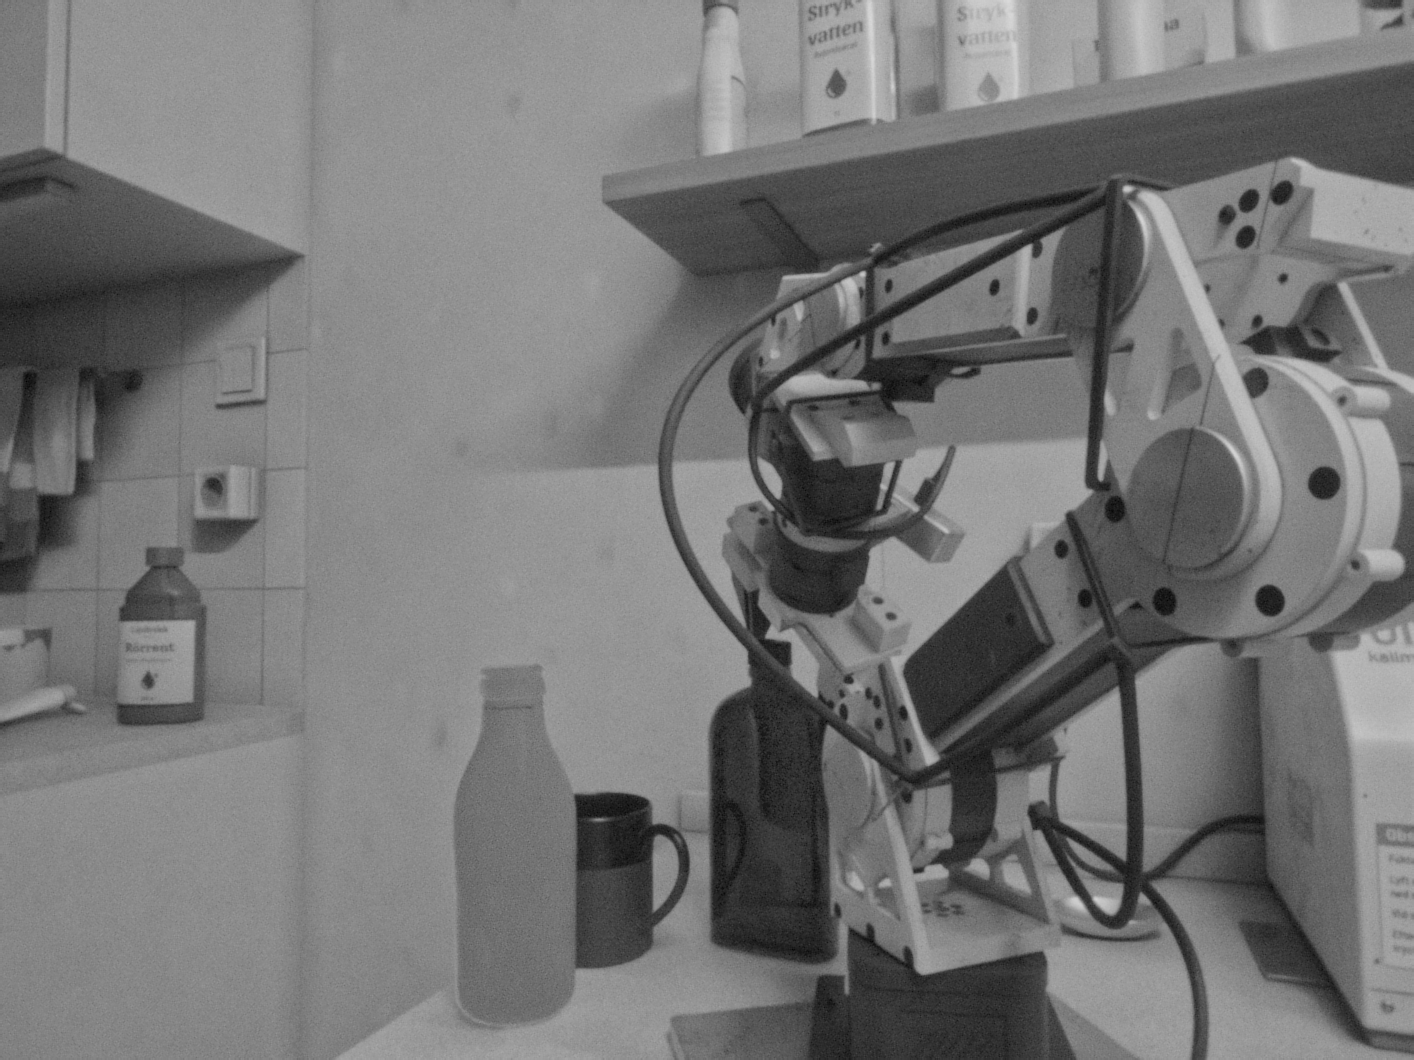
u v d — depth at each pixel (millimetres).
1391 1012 501
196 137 1047
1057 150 708
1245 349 284
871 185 768
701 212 821
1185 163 734
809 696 364
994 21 798
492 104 1110
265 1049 1096
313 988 1142
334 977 1131
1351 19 795
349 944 1126
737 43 860
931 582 899
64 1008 883
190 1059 1005
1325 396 250
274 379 1202
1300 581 251
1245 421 260
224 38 1087
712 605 344
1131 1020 545
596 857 627
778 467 520
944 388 903
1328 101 639
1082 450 856
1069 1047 465
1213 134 685
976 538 886
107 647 1288
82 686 1302
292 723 1149
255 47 1128
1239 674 802
